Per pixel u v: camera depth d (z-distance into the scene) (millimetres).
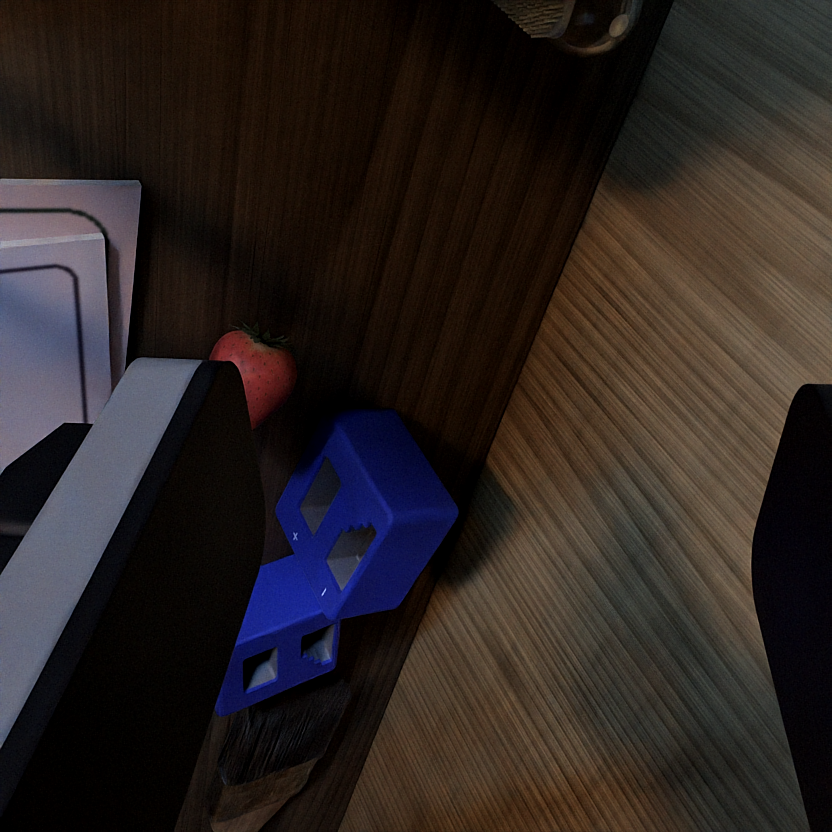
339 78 219
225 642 73
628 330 290
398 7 214
